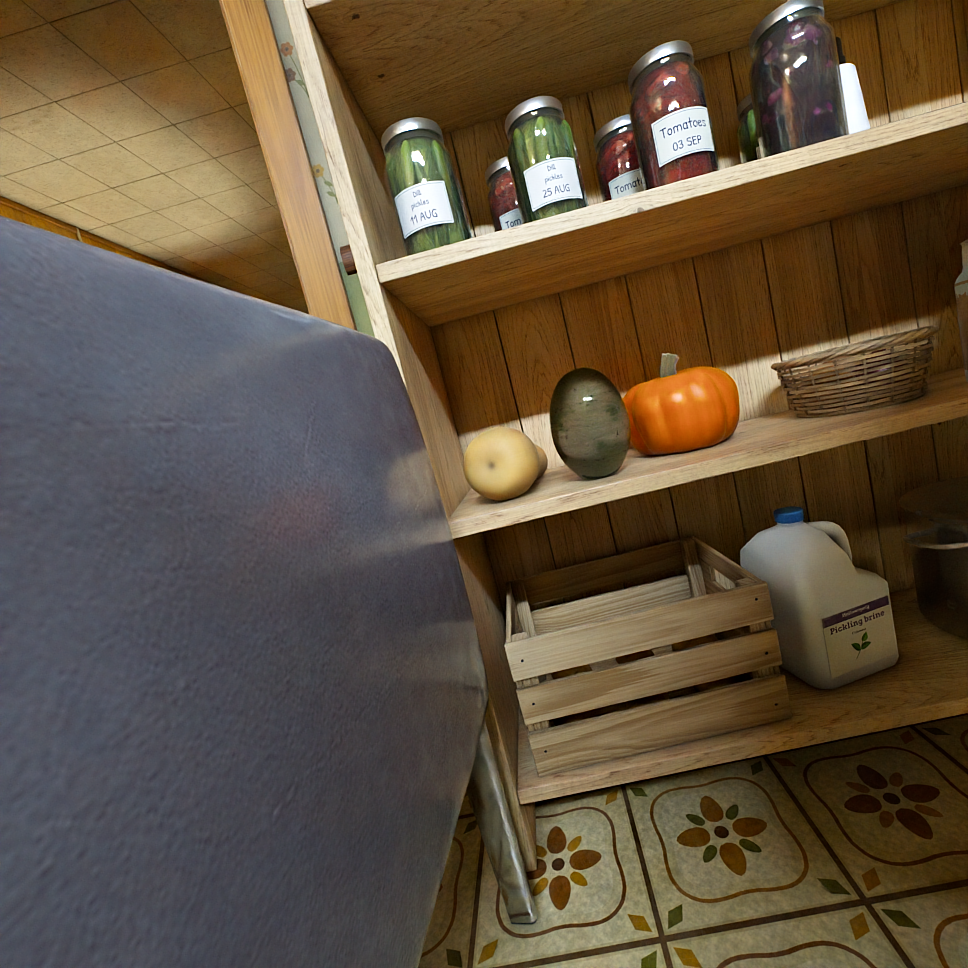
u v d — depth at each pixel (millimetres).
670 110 575
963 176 747
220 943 166
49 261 172
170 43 1902
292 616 240
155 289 216
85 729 140
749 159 747
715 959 511
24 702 128
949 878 530
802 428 637
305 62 533
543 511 597
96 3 1684
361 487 344
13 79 1884
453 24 599
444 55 644
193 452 207
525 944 571
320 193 846
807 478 876
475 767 567
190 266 3769
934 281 826
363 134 681
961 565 694
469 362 864
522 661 639
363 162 637
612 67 753
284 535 249
